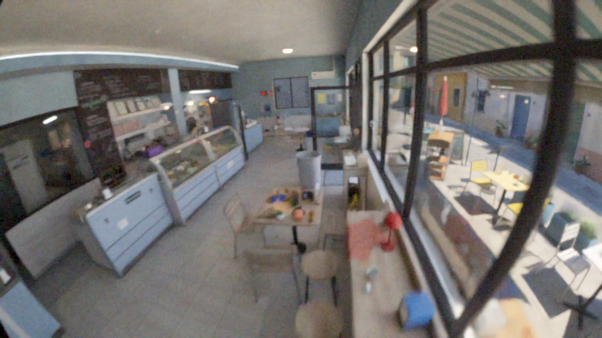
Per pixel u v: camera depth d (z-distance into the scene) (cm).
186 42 369.1
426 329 69.7
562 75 27.2
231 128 519.8
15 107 114.9
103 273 187.7
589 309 80.4
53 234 179.6
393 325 74.9
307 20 342.4
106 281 177.3
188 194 324.1
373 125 301.8
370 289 95.7
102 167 296.9
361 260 115.9
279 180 475.2
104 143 301.1
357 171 290.4
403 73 149.9
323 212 344.5
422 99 124.8
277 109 877.2
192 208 332.8
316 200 241.7
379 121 265.8
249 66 814.5
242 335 149.8
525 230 42.3
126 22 193.0
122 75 328.1
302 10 290.6
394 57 178.2
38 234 151.3
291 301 188.1
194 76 590.8
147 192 253.6
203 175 371.0
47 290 123.9
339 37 480.8
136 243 222.8
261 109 881.3
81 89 236.7
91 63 224.0
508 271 48.1
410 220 155.8
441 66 89.9
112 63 268.9
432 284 97.1
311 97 458.3
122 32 218.0
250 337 148.6
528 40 105.1
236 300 186.8
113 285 174.9
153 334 133.1
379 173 256.6
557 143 32.4
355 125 476.8
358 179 391.6
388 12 138.8
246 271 226.4
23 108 129.6
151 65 381.2
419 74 120.5
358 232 140.9
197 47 428.8
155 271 211.3
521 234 42.9
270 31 395.1
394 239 129.9
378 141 276.5
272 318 169.0
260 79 832.1
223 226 312.4
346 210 314.2
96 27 166.9
